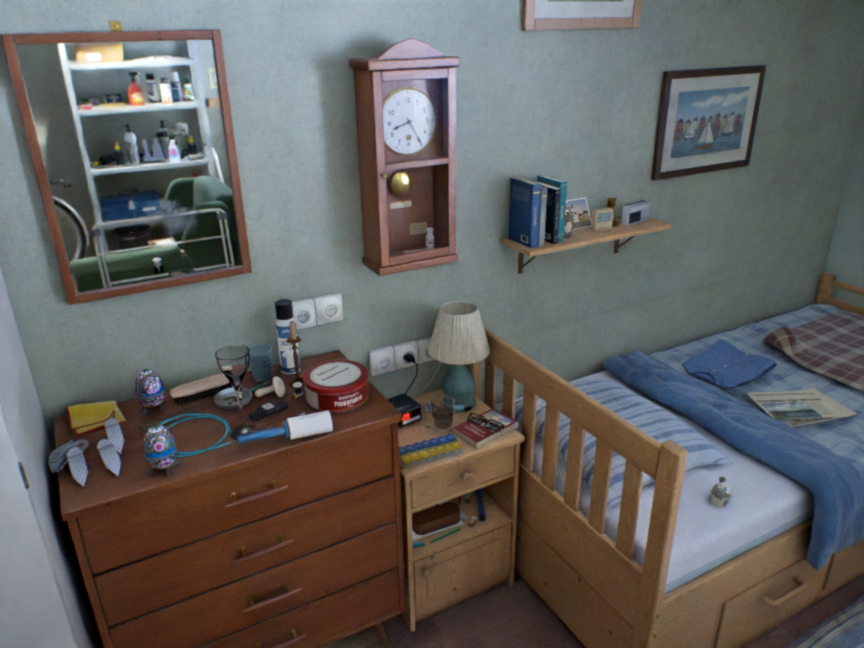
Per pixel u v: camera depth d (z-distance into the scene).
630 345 2.804
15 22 1.459
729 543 1.874
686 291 2.855
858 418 2.302
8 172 1.549
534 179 2.270
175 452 1.535
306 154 1.867
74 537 1.466
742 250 2.939
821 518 1.932
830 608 2.244
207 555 1.646
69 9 1.497
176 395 1.812
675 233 2.696
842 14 2.715
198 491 1.572
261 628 1.809
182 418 1.761
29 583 1.289
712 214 2.763
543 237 2.188
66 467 1.573
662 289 2.777
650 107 2.403
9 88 1.495
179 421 1.742
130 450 1.632
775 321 3.045
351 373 1.821
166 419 1.752
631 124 2.389
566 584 2.106
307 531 1.768
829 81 2.822
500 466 2.108
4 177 1.549
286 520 1.723
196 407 1.807
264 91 1.755
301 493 1.716
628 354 2.696
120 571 1.548
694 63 2.430
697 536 1.822
